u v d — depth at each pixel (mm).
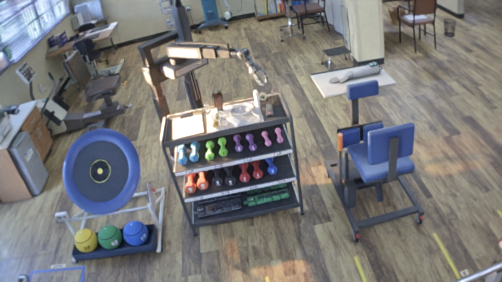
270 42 6704
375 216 2838
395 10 6661
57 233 3501
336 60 5629
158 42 3233
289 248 2934
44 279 3001
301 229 3075
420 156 3512
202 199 3023
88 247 3046
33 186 4019
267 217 3260
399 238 2777
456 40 5659
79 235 3048
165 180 3939
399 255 2645
